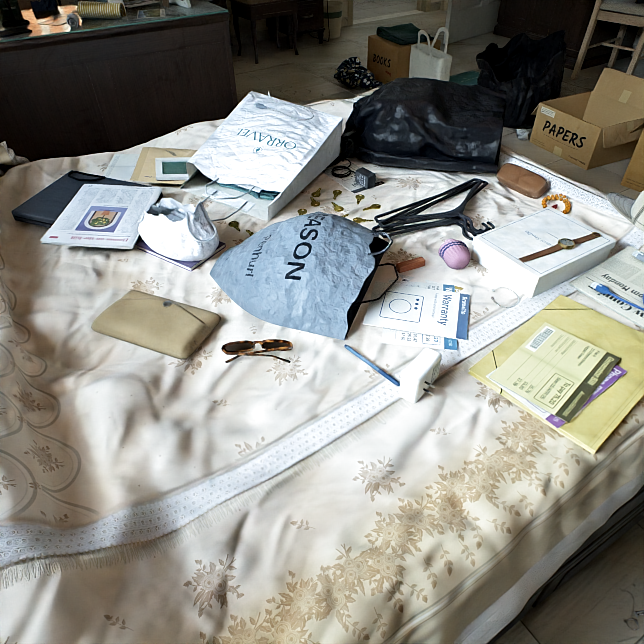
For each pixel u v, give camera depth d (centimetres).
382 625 64.3
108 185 143.8
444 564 69.1
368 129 156.0
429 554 69.4
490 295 111.3
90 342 102.4
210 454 80.9
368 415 87.5
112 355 99.0
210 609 64.4
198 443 81.3
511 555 73.5
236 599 65.6
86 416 82.7
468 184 145.3
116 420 80.4
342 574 67.5
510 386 89.7
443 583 68.3
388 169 158.7
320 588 66.0
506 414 87.2
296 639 61.6
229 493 75.9
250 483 77.4
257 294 106.8
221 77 217.8
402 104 149.9
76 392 86.9
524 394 88.2
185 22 198.7
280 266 105.9
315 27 451.9
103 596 59.4
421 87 154.4
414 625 66.8
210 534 71.1
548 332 100.0
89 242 123.1
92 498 70.3
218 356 98.9
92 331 104.9
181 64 206.5
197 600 65.0
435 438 83.8
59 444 78.1
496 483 77.4
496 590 74.1
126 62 195.8
